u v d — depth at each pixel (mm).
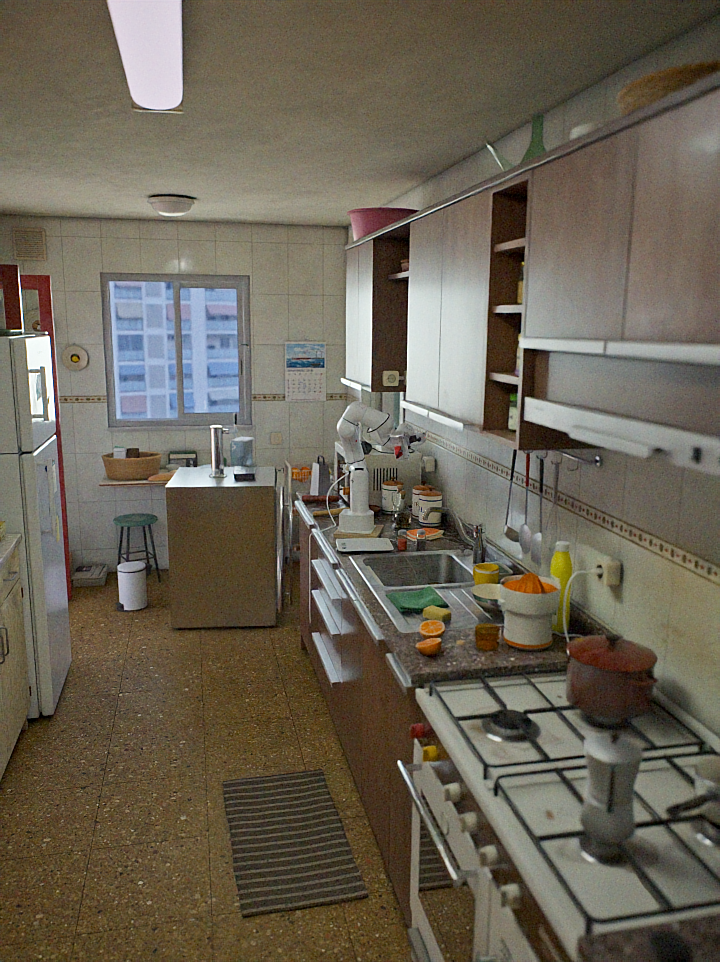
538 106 2455
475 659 2159
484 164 3057
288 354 5710
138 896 2527
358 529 3367
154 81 1982
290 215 5060
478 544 2943
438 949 1938
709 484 1792
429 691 2039
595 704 1843
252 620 4709
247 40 1900
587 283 1629
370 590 2704
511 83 2221
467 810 1702
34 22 1798
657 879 1376
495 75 2151
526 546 2653
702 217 1261
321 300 5691
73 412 5489
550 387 1875
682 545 1899
